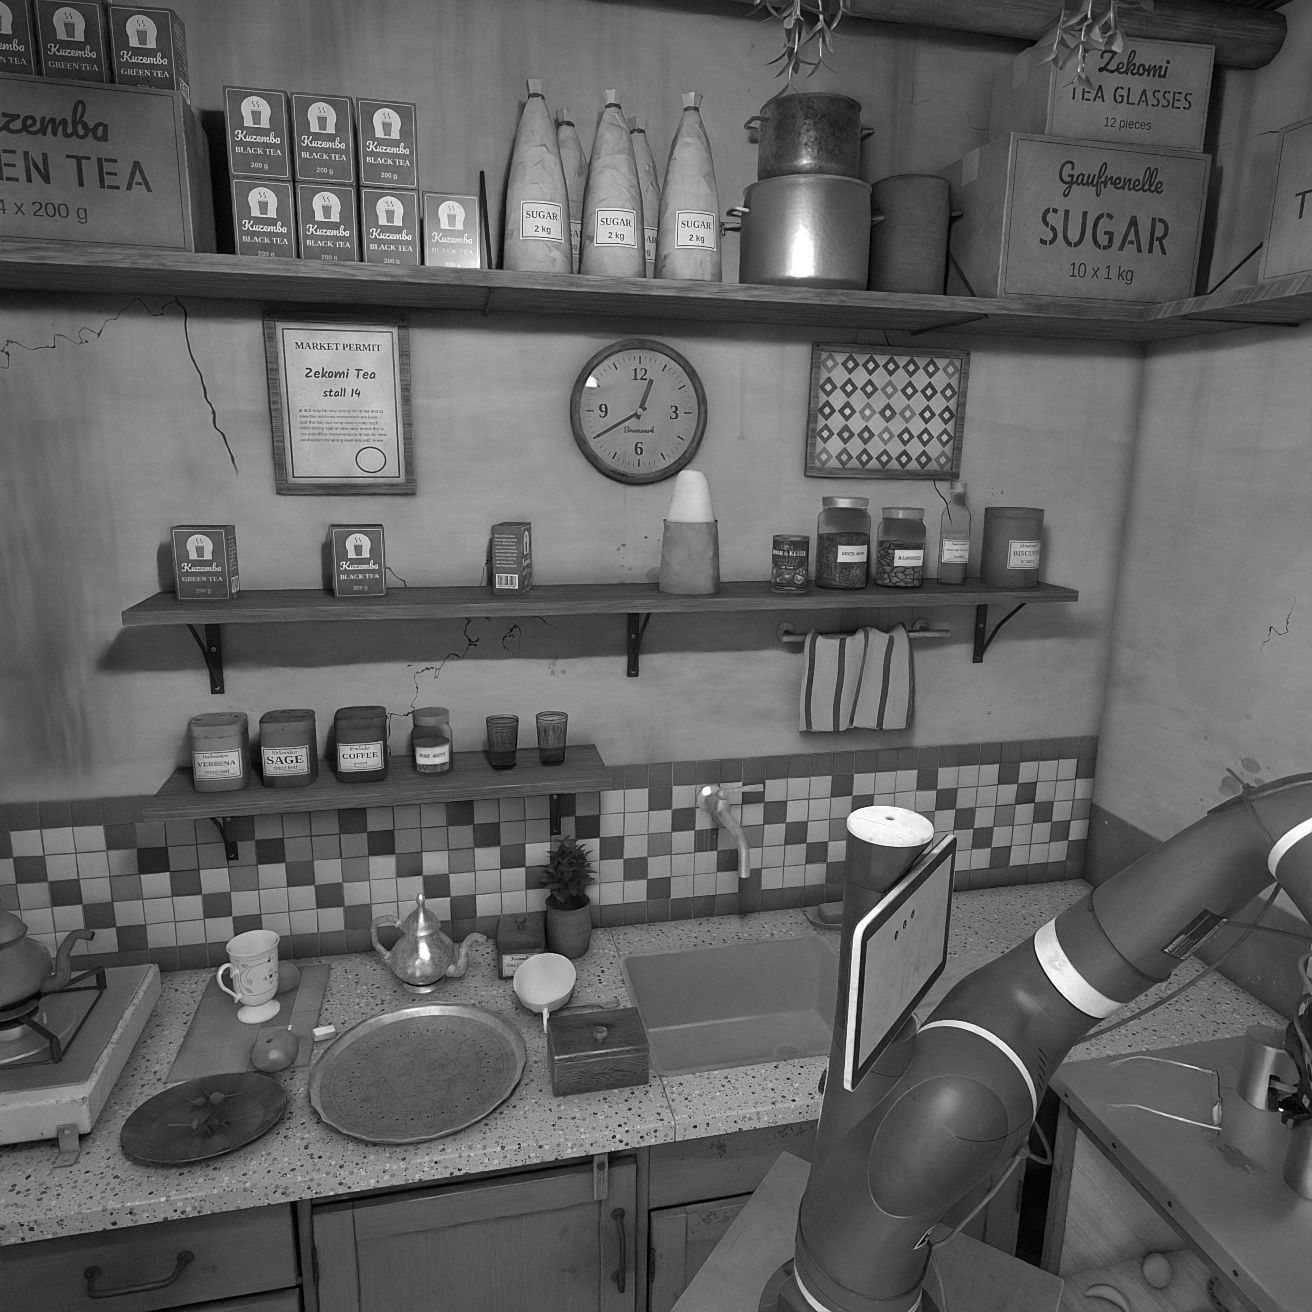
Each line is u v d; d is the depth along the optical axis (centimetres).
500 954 170.3
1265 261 137.6
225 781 154.4
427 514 166.5
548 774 165.2
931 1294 106.8
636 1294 146.3
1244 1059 142.5
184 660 162.3
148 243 126.9
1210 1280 157.0
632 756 185.1
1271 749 165.4
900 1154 86.4
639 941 186.0
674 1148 142.2
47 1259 121.4
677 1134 137.0
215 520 158.8
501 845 182.1
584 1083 141.7
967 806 204.8
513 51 154.1
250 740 167.7
